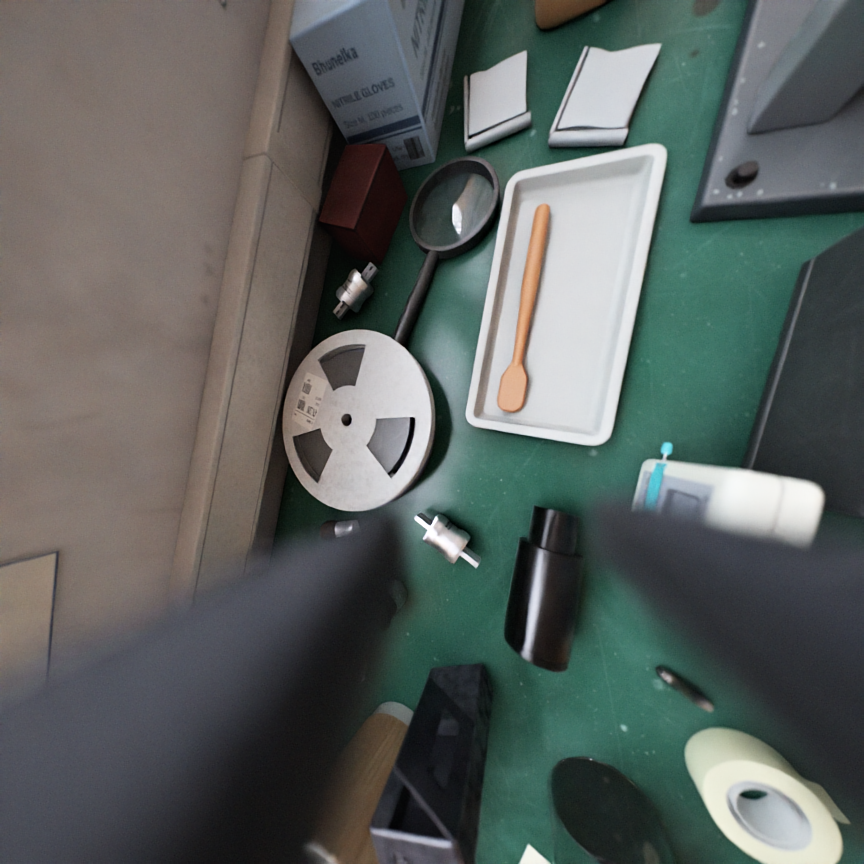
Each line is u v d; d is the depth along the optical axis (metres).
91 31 0.148
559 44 0.221
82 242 0.161
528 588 0.175
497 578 0.226
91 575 0.198
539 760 0.209
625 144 0.200
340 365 0.257
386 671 0.264
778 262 0.166
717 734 0.166
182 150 0.191
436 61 0.229
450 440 0.246
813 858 0.140
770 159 0.158
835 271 0.140
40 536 0.172
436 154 0.262
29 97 0.136
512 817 0.215
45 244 0.150
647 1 0.198
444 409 0.250
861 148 0.144
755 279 0.170
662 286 0.188
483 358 0.220
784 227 0.165
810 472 0.128
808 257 0.161
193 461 0.238
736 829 0.152
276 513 0.348
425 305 0.261
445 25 0.232
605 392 0.189
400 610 0.260
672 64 0.190
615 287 0.197
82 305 0.166
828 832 0.138
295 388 0.277
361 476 0.241
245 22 0.207
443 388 0.251
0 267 0.139
